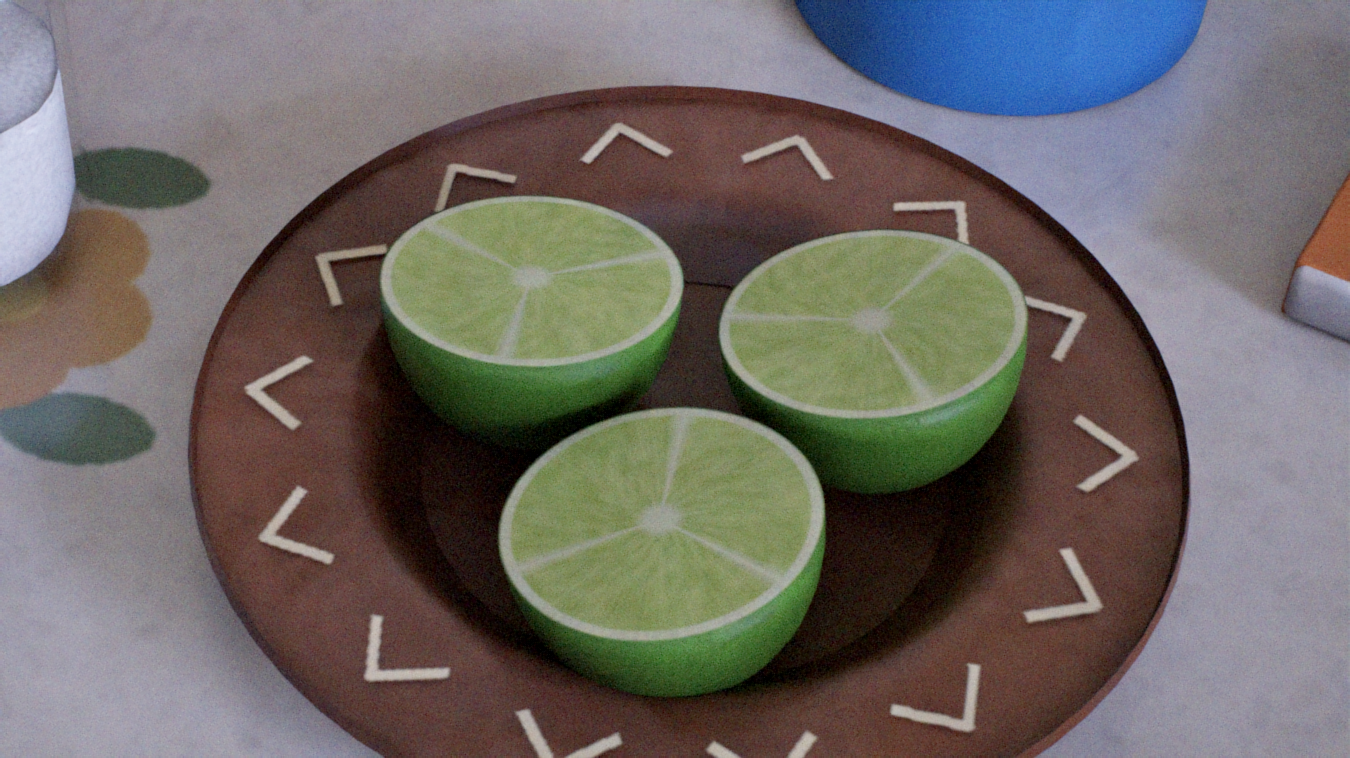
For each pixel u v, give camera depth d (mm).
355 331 406
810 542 360
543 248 402
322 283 413
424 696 363
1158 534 383
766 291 400
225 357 403
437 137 433
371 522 382
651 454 376
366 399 399
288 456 390
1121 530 383
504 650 368
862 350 386
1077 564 378
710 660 355
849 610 386
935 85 460
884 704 363
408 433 403
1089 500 386
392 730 359
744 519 364
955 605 374
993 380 378
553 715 361
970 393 376
